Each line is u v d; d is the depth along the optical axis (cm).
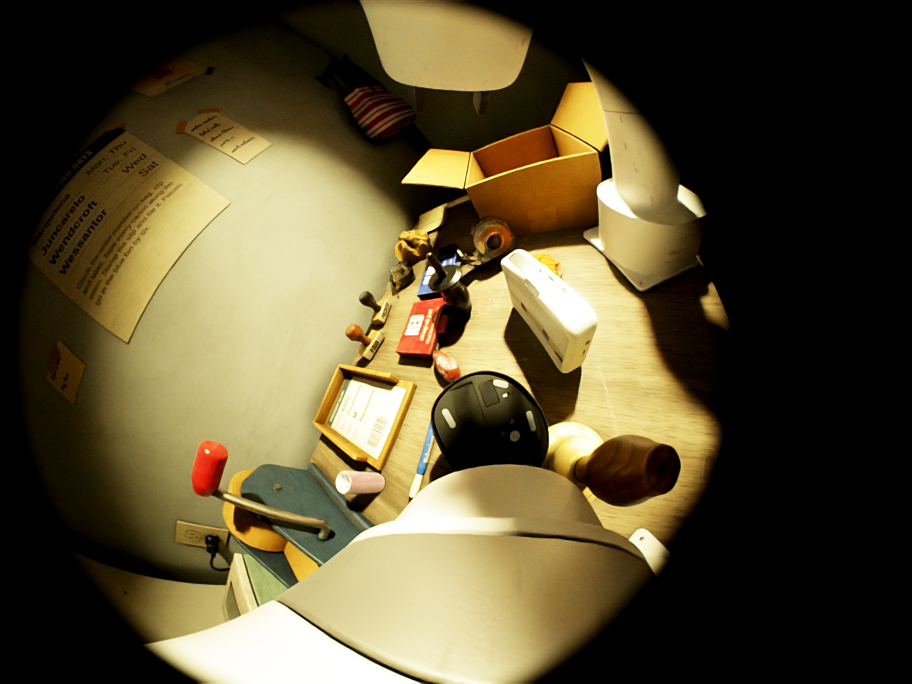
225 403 26.8
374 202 44.2
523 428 11.5
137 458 15.3
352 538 16.5
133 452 15.0
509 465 5.2
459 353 23.9
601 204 8.0
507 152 22.7
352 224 40.5
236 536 13.4
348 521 19.8
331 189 35.7
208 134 15.3
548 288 10.9
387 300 39.3
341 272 39.9
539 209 17.2
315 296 36.6
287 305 33.1
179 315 21.1
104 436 11.5
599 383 10.1
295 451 35.3
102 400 12.0
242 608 8.6
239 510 14.6
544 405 13.8
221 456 11.7
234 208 23.9
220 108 13.8
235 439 27.7
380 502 21.0
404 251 40.0
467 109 35.7
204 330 24.1
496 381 13.2
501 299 22.3
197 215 19.9
